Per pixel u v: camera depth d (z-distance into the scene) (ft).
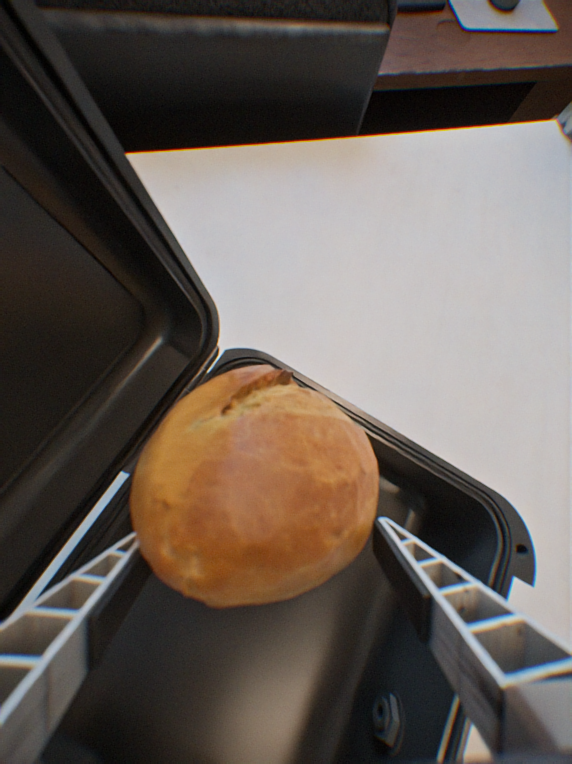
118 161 0.245
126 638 0.557
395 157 1.018
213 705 0.546
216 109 0.965
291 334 0.785
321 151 0.983
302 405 0.292
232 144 1.092
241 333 0.768
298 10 0.833
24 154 0.245
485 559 0.489
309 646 0.588
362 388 0.767
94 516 0.615
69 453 0.410
